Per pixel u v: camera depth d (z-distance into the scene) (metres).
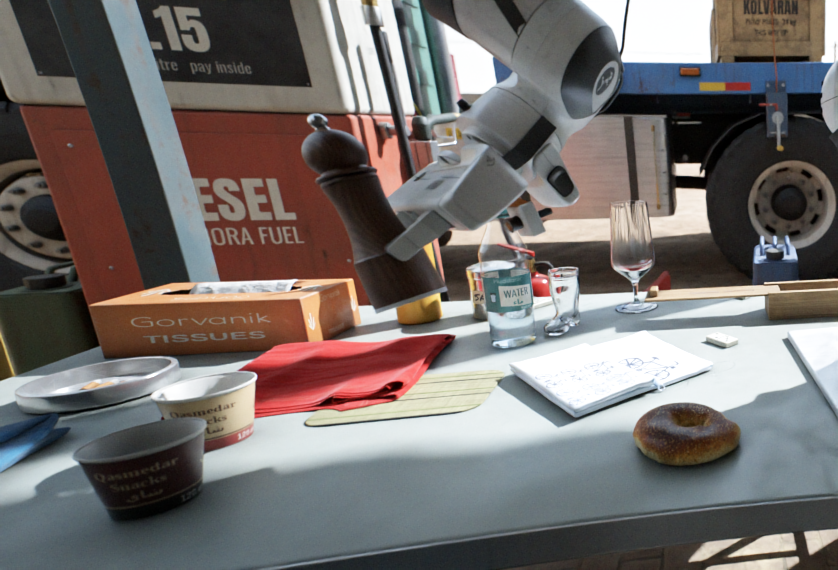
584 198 3.814
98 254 1.946
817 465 0.594
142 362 0.870
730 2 3.734
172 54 1.846
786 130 3.730
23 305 1.986
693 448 0.591
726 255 3.982
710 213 3.889
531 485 0.579
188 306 0.929
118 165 1.463
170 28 1.832
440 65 5.445
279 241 1.984
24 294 1.984
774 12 3.791
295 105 1.901
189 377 0.864
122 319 0.929
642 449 0.607
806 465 0.594
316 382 0.807
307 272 2.013
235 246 1.976
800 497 0.547
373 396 0.765
